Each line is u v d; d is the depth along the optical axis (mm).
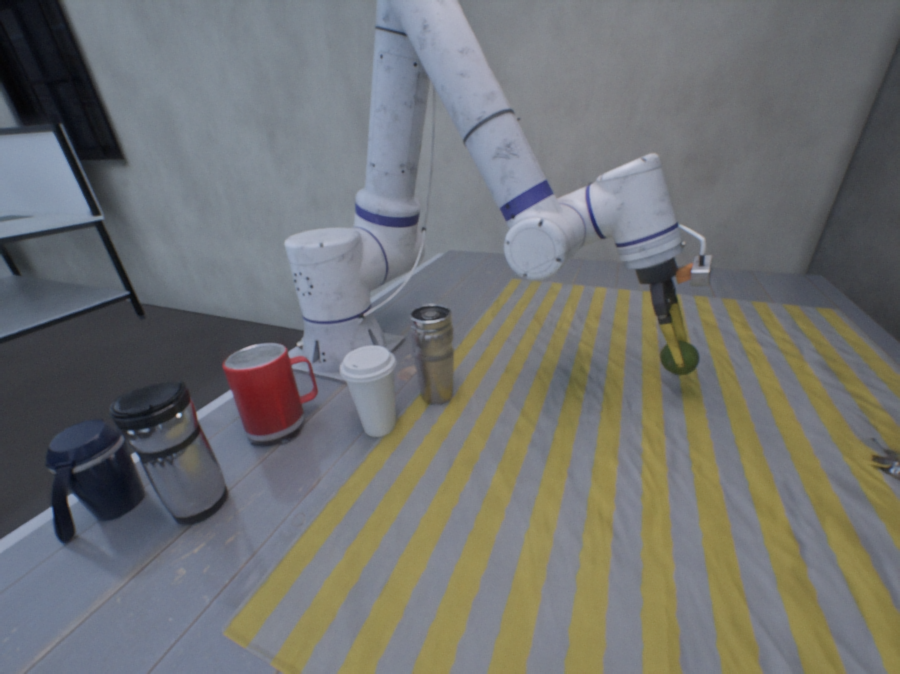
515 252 602
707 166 1478
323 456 655
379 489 587
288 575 480
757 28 1275
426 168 1899
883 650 387
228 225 2592
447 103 592
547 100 1581
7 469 1721
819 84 1277
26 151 2784
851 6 1184
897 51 1177
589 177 1645
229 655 410
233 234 2612
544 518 529
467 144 606
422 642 410
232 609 450
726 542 488
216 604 456
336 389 826
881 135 1188
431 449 654
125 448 563
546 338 973
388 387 651
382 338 936
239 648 415
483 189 1838
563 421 699
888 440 624
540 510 541
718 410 704
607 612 426
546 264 584
